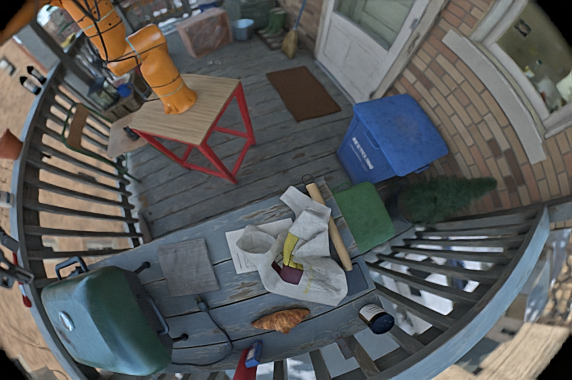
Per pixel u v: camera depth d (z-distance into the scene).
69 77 0.682
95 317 0.208
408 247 1.044
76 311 0.201
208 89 0.767
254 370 0.326
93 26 0.187
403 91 1.043
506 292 0.239
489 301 0.242
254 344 0.410
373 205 0.932
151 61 0.448
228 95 0.756
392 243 1.309
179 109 0.722
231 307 0.460
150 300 0.331
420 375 0.204
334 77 1.656
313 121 1.531
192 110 0.740
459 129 0.778
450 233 0.885
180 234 0.506
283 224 0.516
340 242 0.458
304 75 1.651
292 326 0.411
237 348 0.426
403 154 0.806
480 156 0.706
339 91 1.618
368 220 0.915
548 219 0.282
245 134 1.350
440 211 0.840
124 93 0.991
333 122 1.532
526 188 0.451
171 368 0.386
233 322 0.449
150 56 0.426
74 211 0.667
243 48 1.772
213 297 0.466
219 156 1.454
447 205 0.770
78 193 0.735
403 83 1.001
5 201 0.230
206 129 0.716
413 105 0.881
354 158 1.182
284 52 1.735
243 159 1.448
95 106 1.019
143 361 0.213
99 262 0.472
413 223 0.996
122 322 0.244
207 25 1.491
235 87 0.772
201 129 0.717
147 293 0.458
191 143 0.717
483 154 0.681
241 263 0.490
